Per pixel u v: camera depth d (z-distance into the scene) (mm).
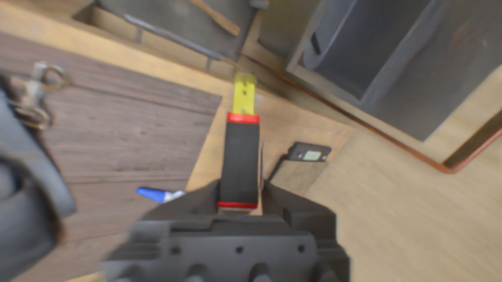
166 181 316
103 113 212
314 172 542
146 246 64
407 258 472
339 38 603
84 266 340
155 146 268
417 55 490
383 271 507
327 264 59
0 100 158
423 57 480
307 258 60
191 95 249
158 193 307
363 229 554
